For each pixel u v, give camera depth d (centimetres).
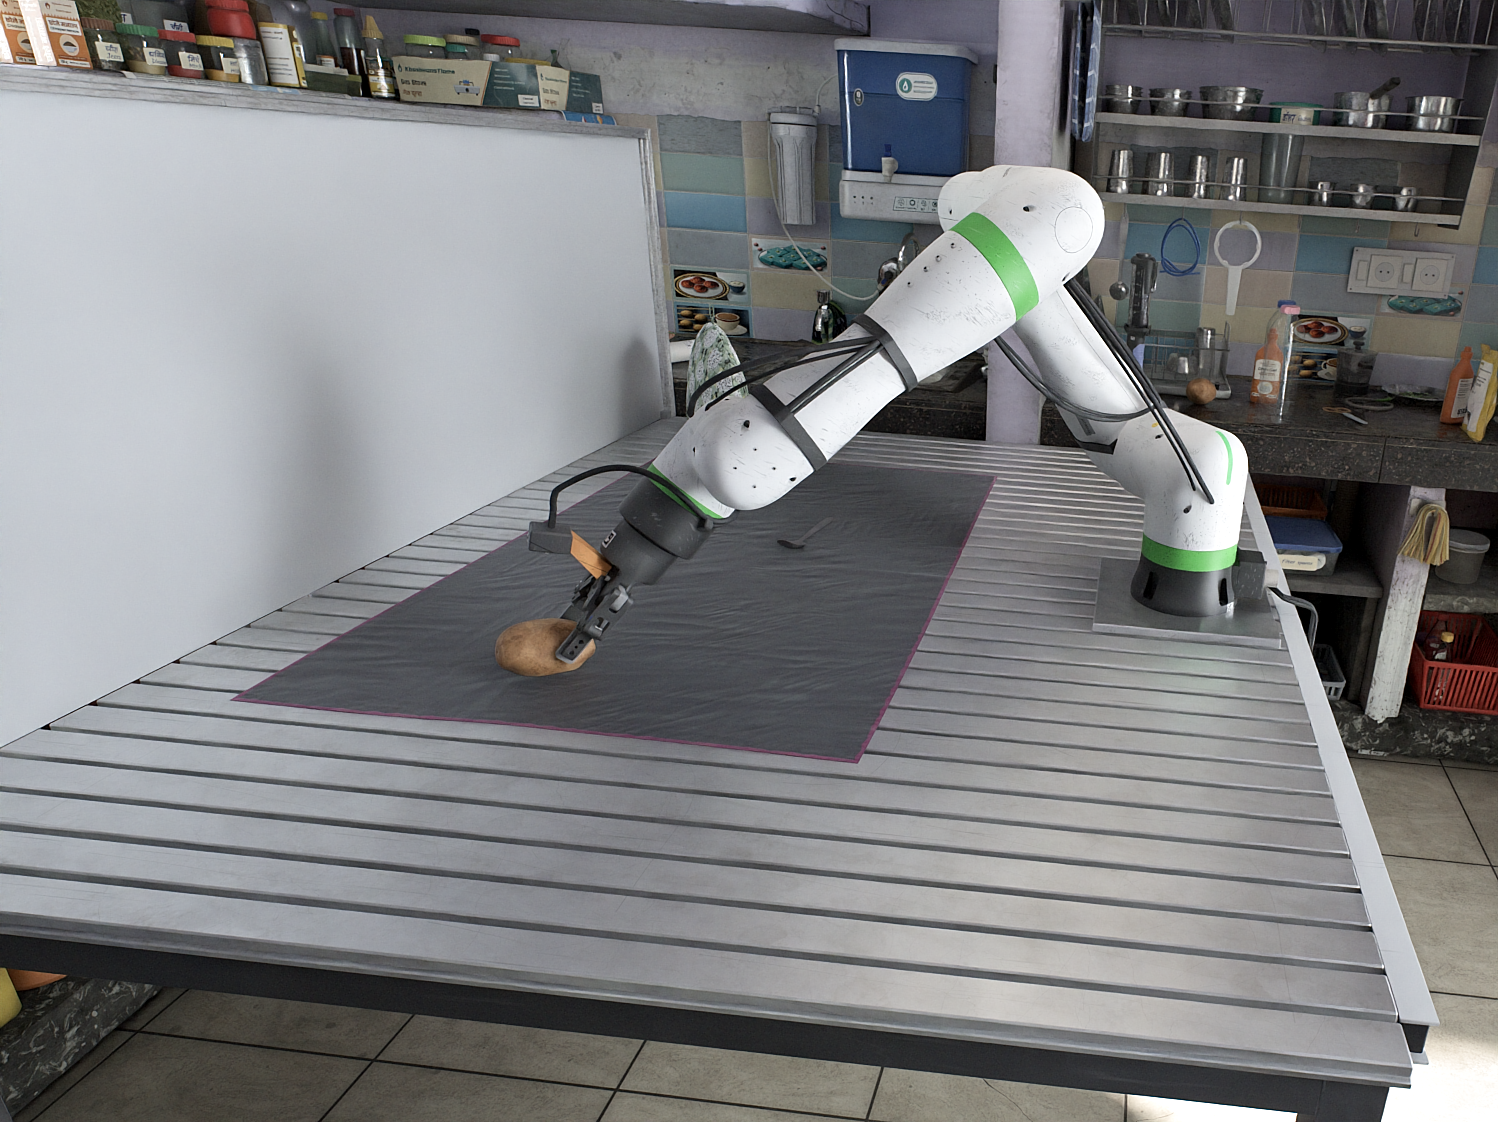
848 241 275.8
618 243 199.0
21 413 94.1
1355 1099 72.4
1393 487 246.7
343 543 134.7
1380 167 257.0
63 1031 149.2
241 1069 153.4
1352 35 228.0
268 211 118.8
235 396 116.5
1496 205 258.1
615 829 88.9
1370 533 265.4
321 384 128.7
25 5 165.5
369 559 139.6
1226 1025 72.4
